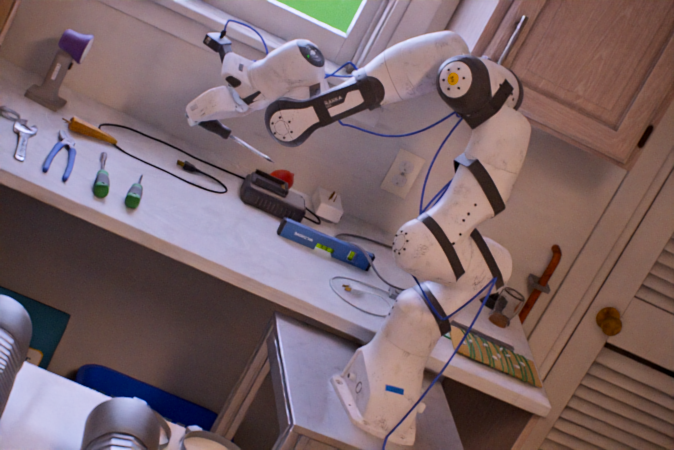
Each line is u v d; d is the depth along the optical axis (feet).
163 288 12.842
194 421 13.191
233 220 11.325
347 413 9.759
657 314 13.182
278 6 12.161
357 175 12.549
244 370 10.765
